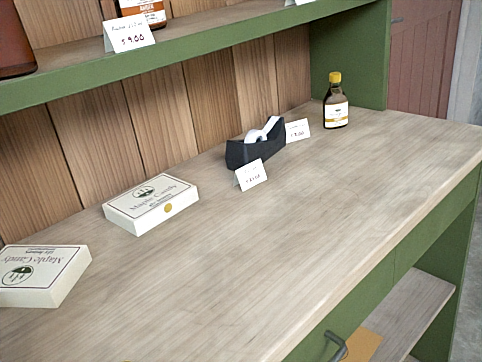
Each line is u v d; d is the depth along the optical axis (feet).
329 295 1.757
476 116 7.618
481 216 6.875
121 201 2.418
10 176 2.243
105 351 1.627
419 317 3.386
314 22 3.549
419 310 3.447
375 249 1.974
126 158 2.701
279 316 1.681
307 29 3.597
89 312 1.817
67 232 2.379
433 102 7.032
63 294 1.899
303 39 3.597
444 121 3.146
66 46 2.128
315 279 1.839
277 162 2.854
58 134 2.357
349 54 3.437
